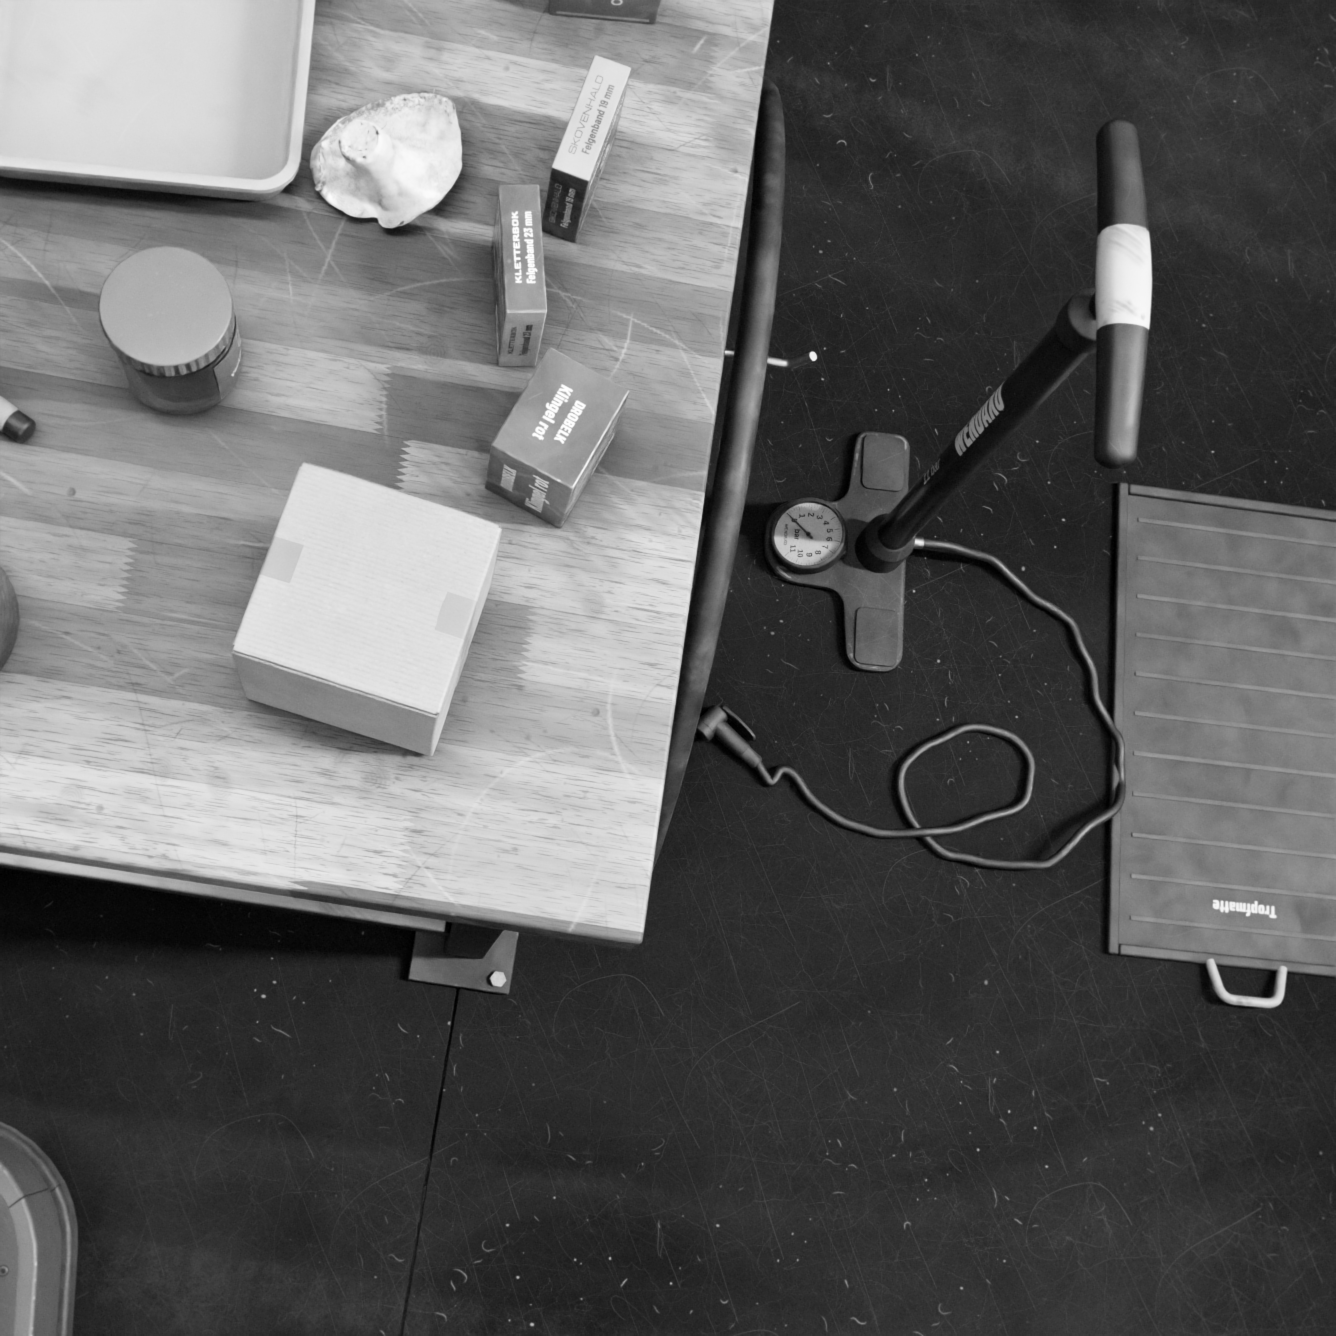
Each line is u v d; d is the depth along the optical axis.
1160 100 2.098
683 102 1.067
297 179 1.023
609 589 0.989
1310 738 1.927
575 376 0.941
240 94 1.028
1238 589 1.958
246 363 0.993
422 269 1.020
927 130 2.048
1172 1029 1.834
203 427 0.981
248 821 0.933
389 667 0.856
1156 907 1.859
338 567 0.864
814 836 1.833
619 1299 1.701
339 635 0.856
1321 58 2.141
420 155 1.006
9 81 1.012
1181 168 2.080
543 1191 1.715
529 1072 1.740
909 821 1.841
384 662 0.856
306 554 0.864
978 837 1.856
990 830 1.859
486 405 1.005
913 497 1.722
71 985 1.704
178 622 0.954
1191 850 1.879
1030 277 2.020
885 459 1.927
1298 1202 1.808
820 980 1.799
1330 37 2.150
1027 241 2.030
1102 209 1.280
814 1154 1.757
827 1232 1.741
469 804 0.951
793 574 1.885
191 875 0.926
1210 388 2.016
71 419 0.972
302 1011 1.726
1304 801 1.909
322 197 1.023
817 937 1.809
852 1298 1.729
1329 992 1.865
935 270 2.006
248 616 0.853
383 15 1.055
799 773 1.847
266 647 0.851
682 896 1.801
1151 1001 1.838
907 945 1.819
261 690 0.914
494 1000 1.752
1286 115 2.116
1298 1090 1.836
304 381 0.995
